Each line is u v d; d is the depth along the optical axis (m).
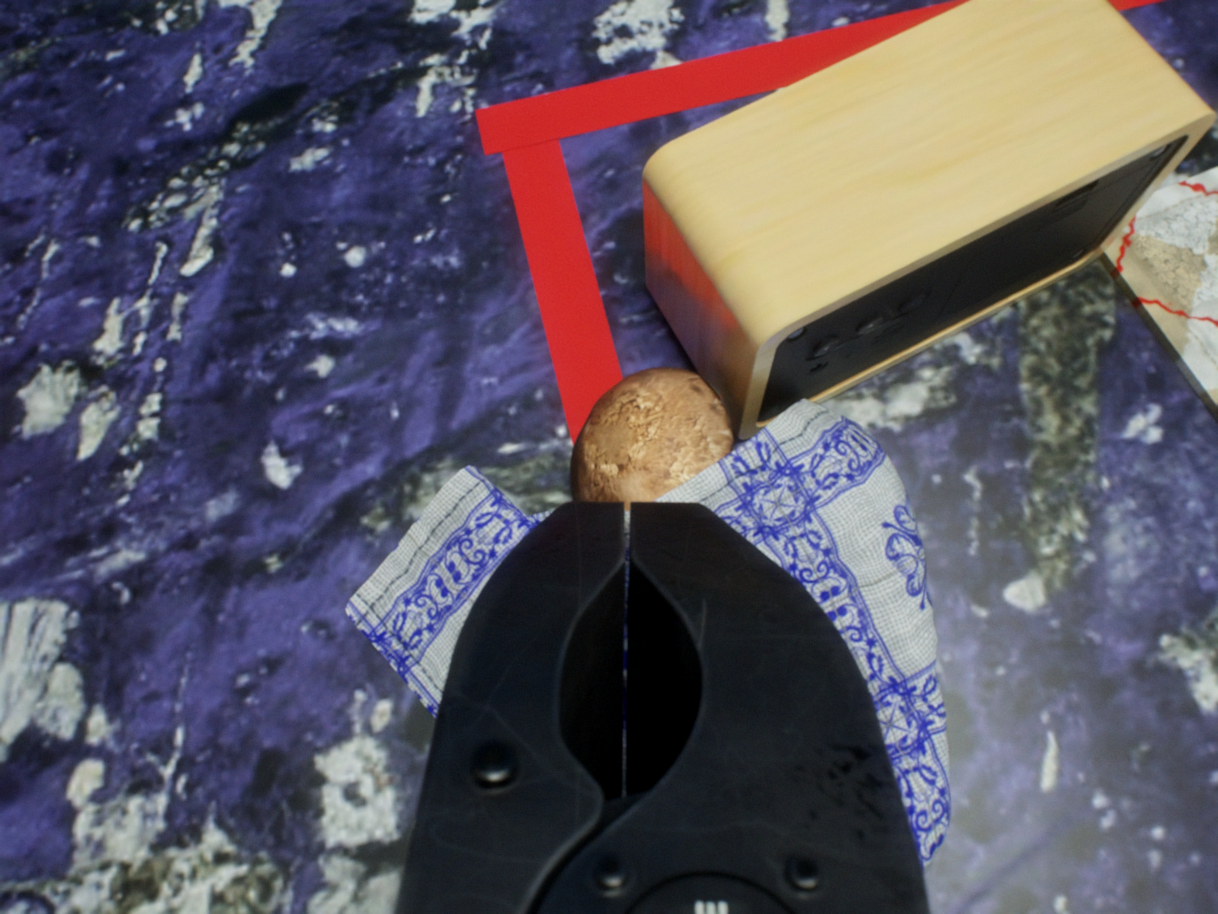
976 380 0.267
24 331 0.294
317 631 0.254
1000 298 0.265
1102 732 0.233
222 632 0.256
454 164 0.305
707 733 0.125
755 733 0.125
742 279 0.205
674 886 0.107
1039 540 0.250
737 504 0.231
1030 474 0.257
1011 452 0.259
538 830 0.113
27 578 0.265
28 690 0.254
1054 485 0.255
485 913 0.104
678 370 0.242
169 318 0.292
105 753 0.247
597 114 0.308
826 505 0.235
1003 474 0.257
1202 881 0.220
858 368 0.258
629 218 0.294
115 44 0.333
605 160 0.302
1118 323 0.271
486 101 0.314
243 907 0.231
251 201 0.306
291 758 0.243
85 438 0.279
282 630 0.255
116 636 0.258
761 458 0.228
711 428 0.232
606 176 0.300
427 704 0.243
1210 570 0.245
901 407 0.266
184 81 0.325
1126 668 0.238
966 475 0.258
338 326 0.287
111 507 0.271
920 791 0.223
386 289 0.291
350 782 0.240
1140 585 0.245
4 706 0.253
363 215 0.301
